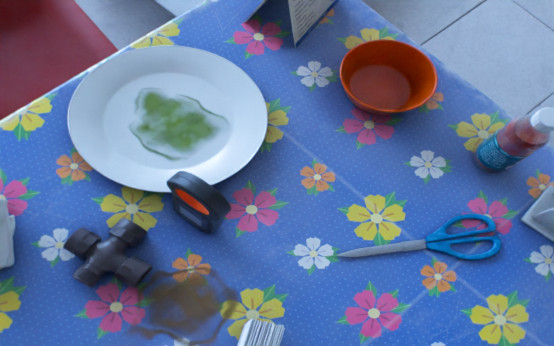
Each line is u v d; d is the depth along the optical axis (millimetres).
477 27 1857
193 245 793
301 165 845
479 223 845
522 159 814
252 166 837
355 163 855
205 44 892
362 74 895
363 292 796
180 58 863
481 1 1891
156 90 853
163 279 774
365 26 932
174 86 858
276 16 920
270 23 915
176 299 767
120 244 756
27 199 789
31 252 767
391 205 840
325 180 842
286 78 887
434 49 1814
